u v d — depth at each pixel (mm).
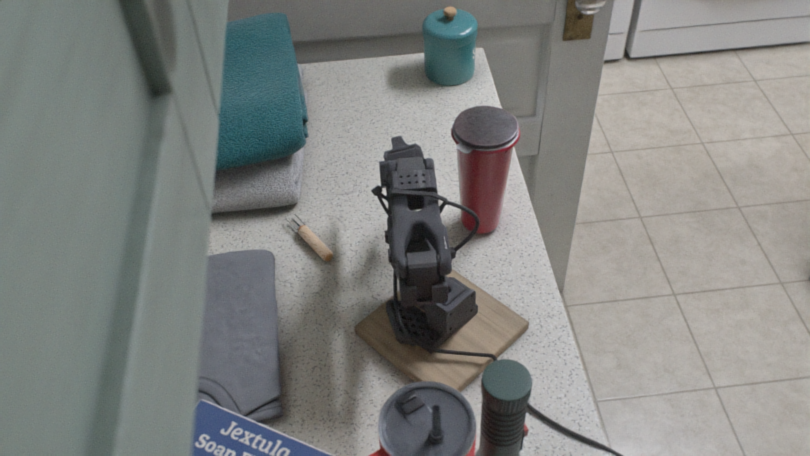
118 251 246
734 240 2299
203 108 367
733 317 2113
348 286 1047
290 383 948
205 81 379
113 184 247
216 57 418
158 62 298
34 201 186
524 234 1099
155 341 248
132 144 273
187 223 310
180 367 276
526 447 880
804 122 2645
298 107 1114
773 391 1957
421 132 1257
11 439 163
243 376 943
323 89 1343
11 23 184
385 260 1076
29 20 195
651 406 1940
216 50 421
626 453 1858
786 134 2607
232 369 952
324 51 1563
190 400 285
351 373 955
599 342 2074
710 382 1980
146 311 242
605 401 1954
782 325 2090
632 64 2901
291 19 1497
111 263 238
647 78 2840
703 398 1950
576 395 923
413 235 863
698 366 2013
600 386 1983
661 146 2589
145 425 229
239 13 1478
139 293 239
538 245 1085
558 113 1719
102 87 246
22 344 172
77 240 212
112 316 234
